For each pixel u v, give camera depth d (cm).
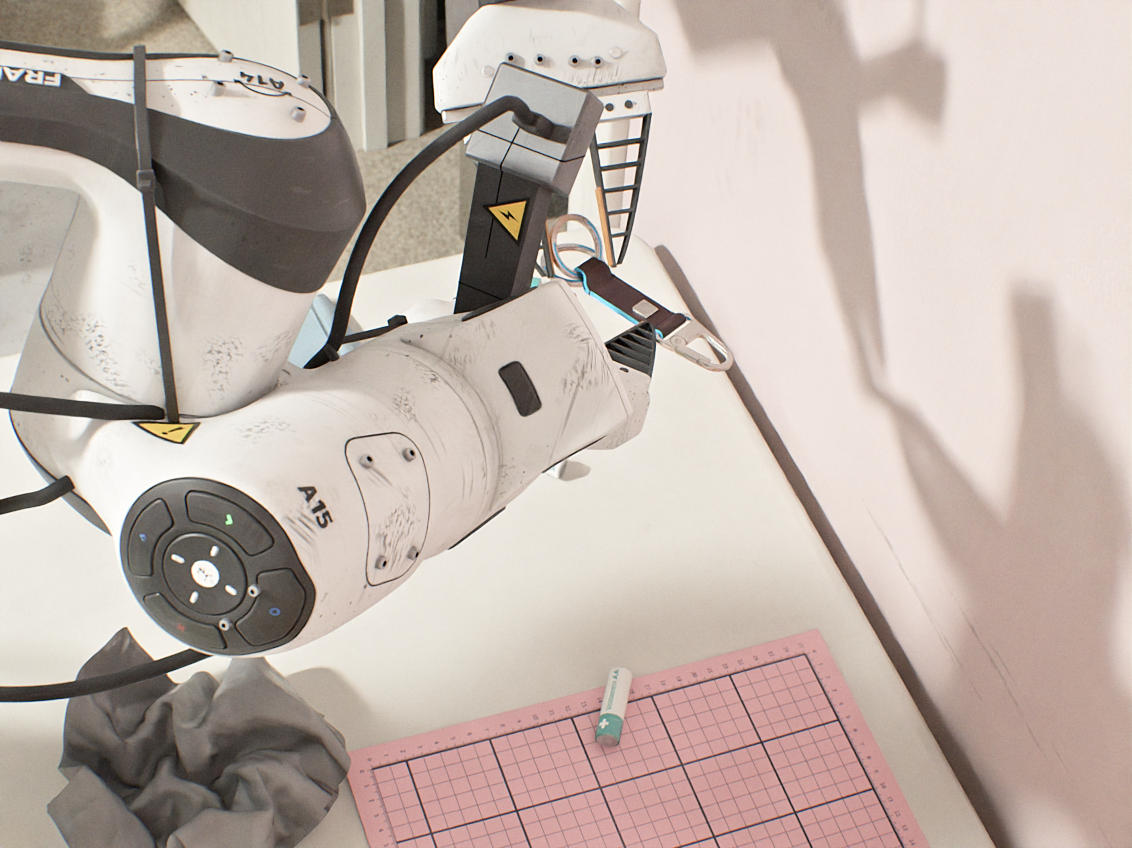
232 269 62.3
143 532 61.2
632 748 104.2
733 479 118.7
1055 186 83.5
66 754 100.9
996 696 101.3
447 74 91.8
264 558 60.3
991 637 100.4
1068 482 88.7
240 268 62.2
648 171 136.1
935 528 104.1
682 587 112.6
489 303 75.2
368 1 235.2
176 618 62.2
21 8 275.5
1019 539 94.8
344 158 64.1
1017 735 99.8
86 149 60.1
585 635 109.8
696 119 124.5
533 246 74.6
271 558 60.3
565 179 72.7
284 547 60.3
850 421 112.1
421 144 255.9
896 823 101.5
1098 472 85.7
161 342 63.0
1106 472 85.0
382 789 101.6
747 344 125.4
